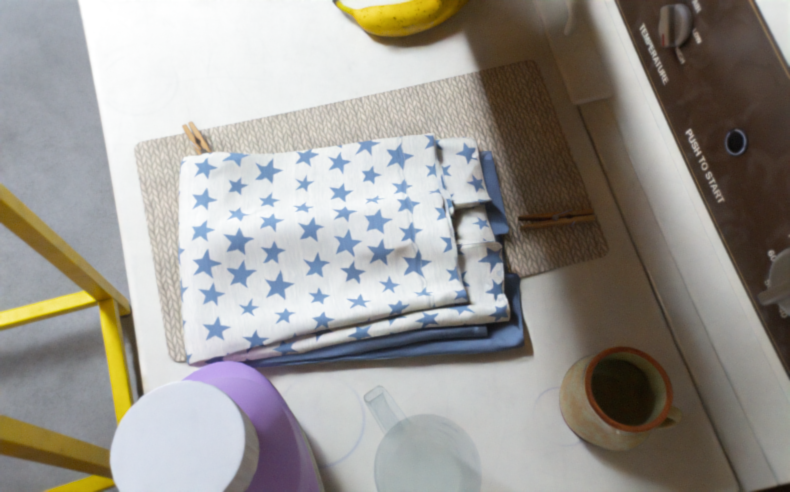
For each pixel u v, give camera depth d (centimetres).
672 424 62.7
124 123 78.4
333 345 68.6
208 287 68.7
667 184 77.1
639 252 74.6
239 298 69.3
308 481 53.0
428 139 75.0
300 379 69.3
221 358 67.6
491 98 80.0
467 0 82.6
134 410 39.9
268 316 68.5
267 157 74.5
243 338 67.3
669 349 71.0
